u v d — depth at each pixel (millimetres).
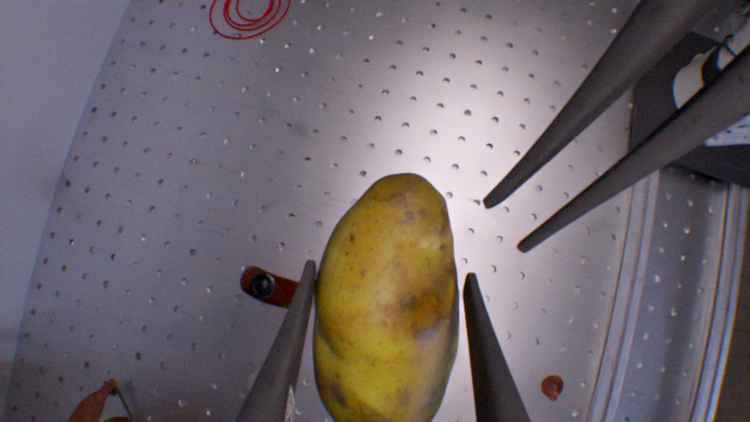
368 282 173
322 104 931
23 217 817
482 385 147
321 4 966
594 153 901
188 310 859
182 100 933
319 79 935
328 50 946
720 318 800
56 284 869
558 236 874
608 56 113
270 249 877
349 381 176
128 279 870
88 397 677
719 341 792
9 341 822
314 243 878
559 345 839
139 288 867
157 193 899
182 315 857
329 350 181
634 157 116
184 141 917
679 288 852
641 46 106
